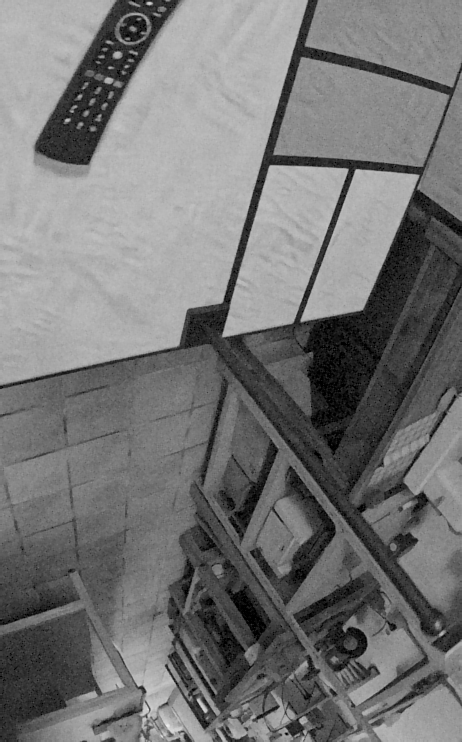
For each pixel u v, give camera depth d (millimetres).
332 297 842
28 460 1878
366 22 506
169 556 3090
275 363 2085
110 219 544
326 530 1829
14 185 457
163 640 4351
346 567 1845
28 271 532
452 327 1103
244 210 629
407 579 494
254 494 2328
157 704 6810
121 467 2210
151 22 388
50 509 2154
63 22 367
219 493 2760
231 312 745
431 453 1521
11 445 1778
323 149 620
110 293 613
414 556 2186
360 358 2216
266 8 446
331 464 1634
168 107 483
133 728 2386
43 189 478
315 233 720
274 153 590
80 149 446
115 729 2368
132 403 1972
